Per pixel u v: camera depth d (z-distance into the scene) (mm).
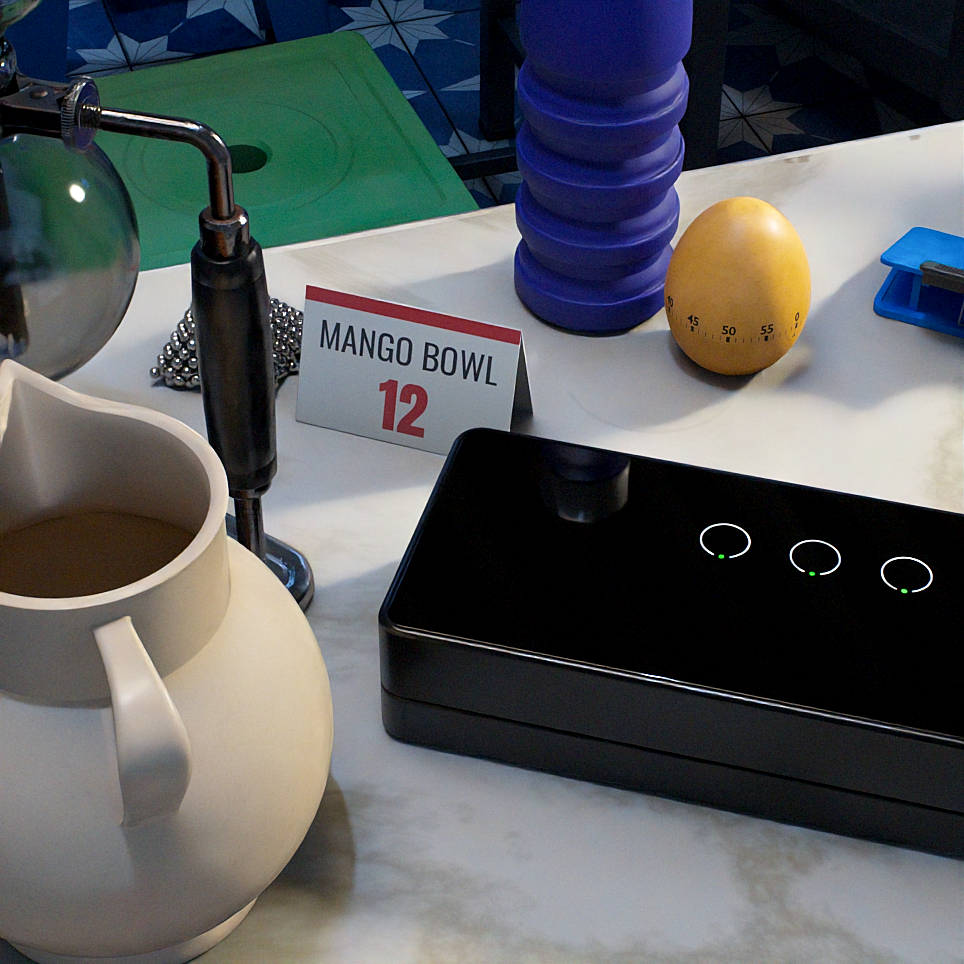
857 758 759
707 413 953
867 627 782
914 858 779
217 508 660
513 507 826
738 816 792
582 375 971
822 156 1096
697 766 782
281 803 692
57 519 734
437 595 792
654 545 812
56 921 680
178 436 685
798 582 798
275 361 956
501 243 1042
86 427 698
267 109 1658
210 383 791
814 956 749
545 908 762
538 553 808
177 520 712
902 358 981
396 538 896
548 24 900
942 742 744
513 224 1053
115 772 659
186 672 668
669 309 955
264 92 1675
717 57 1826
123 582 780
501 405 915
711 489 834
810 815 783
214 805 673
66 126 733
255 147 1632
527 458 846
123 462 704
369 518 904
